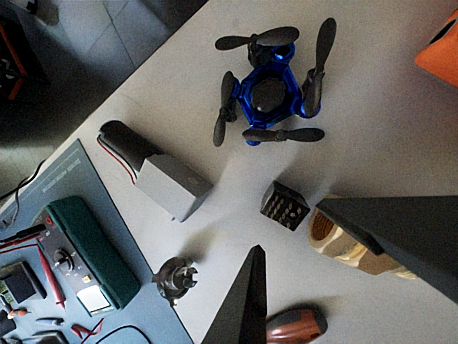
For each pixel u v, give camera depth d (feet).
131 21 3.490
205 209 0.558
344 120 0.383
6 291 1.067
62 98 4.650
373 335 0.479
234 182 0.503
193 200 0.409
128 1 3.409
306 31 0.366
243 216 0.520
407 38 0.318
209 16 0.419
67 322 1.143
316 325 0.453
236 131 0.466
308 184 0.439
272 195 0.361
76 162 0.699
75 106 4.562
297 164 0.436
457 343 0.413
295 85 0.324
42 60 4.562
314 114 0.325
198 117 0.491
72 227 0.653
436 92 0.323
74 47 4.112
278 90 0.322
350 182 0.408
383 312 0.455
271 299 0.561
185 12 3.119
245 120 0.451
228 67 0.434
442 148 0.339
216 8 0.410
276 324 0.516
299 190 0.450
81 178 0.713
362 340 0.494
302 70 0.385
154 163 0.431
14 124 5.693
